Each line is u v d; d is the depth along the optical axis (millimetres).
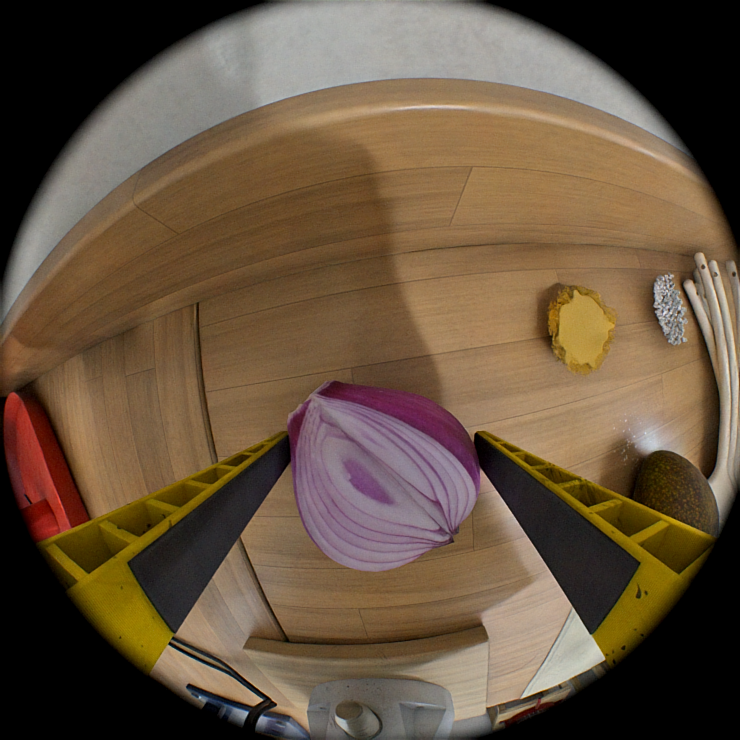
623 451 121
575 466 123
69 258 50
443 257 130
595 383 124
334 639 129
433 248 128
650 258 121
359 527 79
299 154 54
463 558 126
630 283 123
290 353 134
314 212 83
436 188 78
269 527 133
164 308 128
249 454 72
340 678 111
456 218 99
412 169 67
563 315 113
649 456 109
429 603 126
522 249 128
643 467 109
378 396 84
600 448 122
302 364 133
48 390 152
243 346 136
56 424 150
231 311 137
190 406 137
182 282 106
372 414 79
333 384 91
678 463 85
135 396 140
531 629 120
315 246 108
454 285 130
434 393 129
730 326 85
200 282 113
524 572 123
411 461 78
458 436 75
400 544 83
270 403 134
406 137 53
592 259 125
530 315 127
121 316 115
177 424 138
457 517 84
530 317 127
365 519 81
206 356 137
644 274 122
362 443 88
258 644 123
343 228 98
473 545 126
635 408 121
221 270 108
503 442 82
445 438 71
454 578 126
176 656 138
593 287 125
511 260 128
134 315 122
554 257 127
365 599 129
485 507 126
